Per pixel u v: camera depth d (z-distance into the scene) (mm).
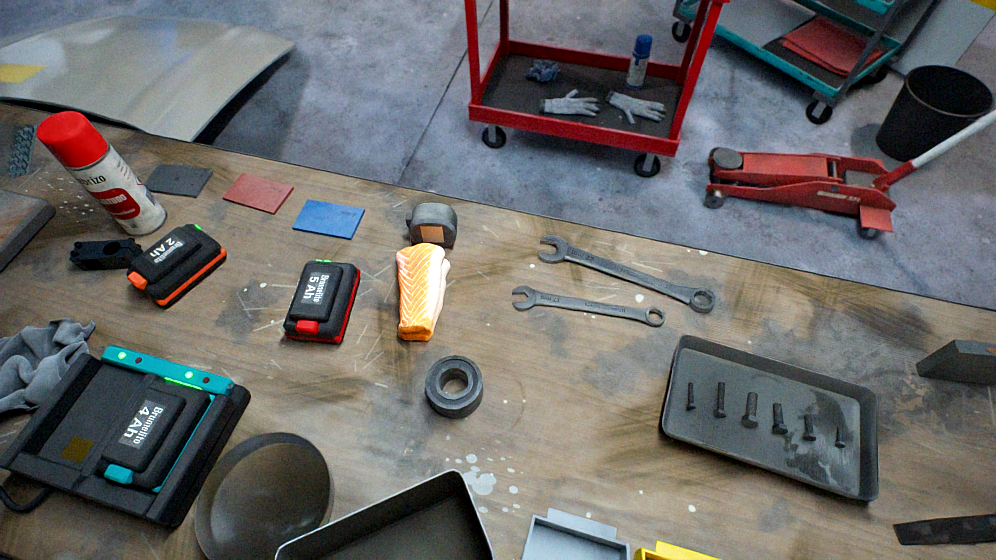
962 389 689
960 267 1849
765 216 1989
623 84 2133
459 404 655
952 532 594
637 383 703
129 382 687
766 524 609
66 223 872
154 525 622
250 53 2322
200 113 1970
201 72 2153
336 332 717
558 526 586
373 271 808
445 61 2534
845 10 2458
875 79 2345
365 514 534
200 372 675
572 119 2029
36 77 2087
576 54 2178
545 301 766
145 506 579
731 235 1945
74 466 631
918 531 597
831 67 2181
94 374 690
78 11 2834
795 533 603
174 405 611
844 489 618
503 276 798
